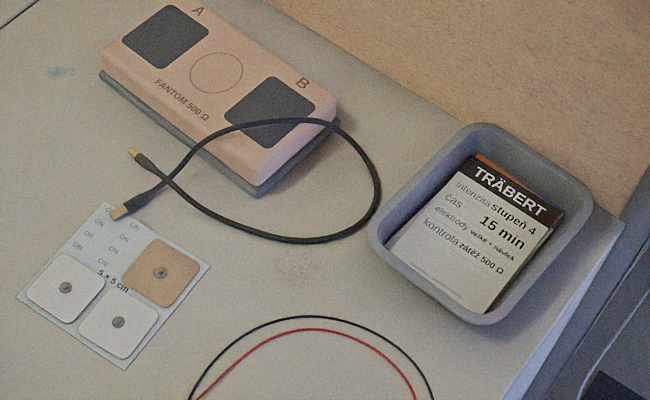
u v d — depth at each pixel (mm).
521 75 821
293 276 817
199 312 795
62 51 940
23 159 869
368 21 904
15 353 768
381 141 898
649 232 849
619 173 825
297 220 847
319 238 832
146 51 889
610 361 1725
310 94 870
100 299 796
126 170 868
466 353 786
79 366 765
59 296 793
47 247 821
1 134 883
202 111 855
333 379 769
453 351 786
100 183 859
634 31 709
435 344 789
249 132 844
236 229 840
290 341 785
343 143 895
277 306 801
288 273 819
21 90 912
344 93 927
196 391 758
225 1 985
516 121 866
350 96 925
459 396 766
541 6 752
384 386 767
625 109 769
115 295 796
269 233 832
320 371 772
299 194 862
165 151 881
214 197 856
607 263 918
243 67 884
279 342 784
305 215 850
